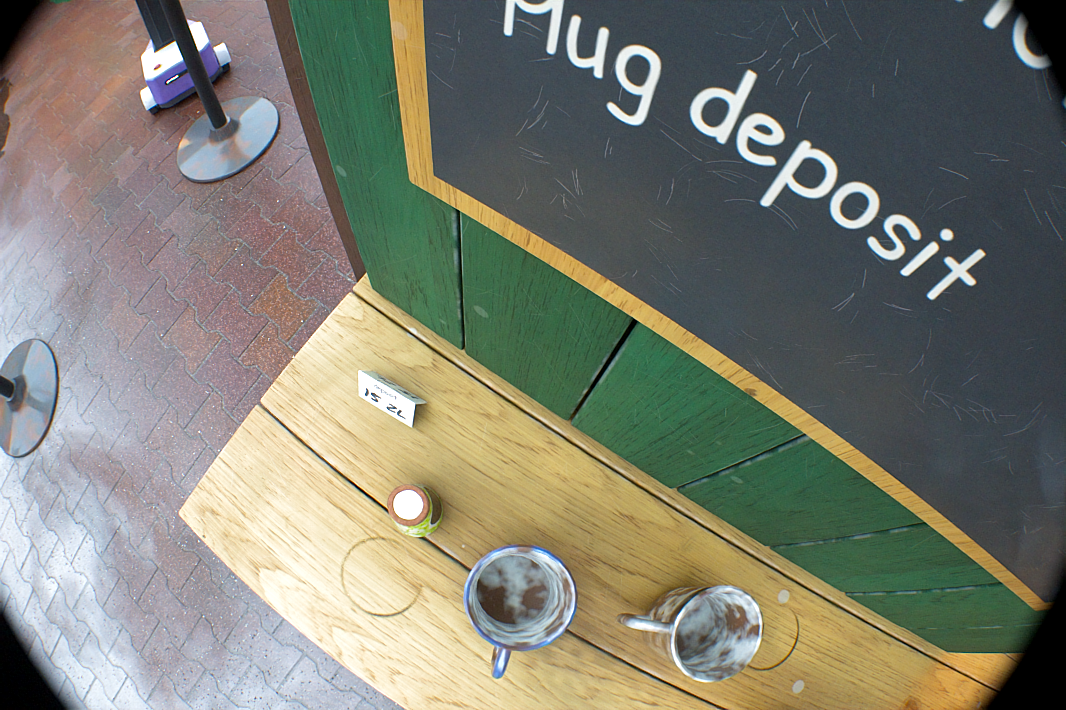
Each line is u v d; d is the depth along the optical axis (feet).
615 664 1.333
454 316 1.445
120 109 6.083
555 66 0.524
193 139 5.739
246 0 7.293
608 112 0.538
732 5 0.351
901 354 0.523
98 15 7.431
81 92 6.286
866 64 0.314
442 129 0.734
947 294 0.417
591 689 1.296
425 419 1.585
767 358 0.707
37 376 4.259
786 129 0.419
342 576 1.372
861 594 1.324
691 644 1.349
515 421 1.608
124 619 3.524
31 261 4.916
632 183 0.607
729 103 0.437
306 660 3.723
